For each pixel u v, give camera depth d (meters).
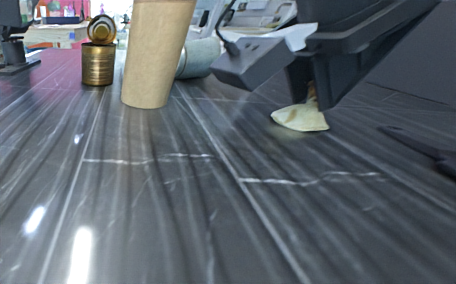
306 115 0.240
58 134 0.235
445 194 0.157
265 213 0.142
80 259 0.115
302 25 0.197
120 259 0.115
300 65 0.233
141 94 0.288
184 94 0.355
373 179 0.171
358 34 0.162
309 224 0.134
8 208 0.145
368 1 0.165
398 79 0.373
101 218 0.138
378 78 0.402
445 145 0.199
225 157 0.198
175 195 0.156
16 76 0.457
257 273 0.109
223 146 0.214
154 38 0.239
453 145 0.217
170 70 0.266
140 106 0.300
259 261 0.114
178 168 0.183
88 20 3.103
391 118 0.273
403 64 0.369
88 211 0.143
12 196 0.154
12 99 0.332
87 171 0.179
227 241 0.124
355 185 0.165
